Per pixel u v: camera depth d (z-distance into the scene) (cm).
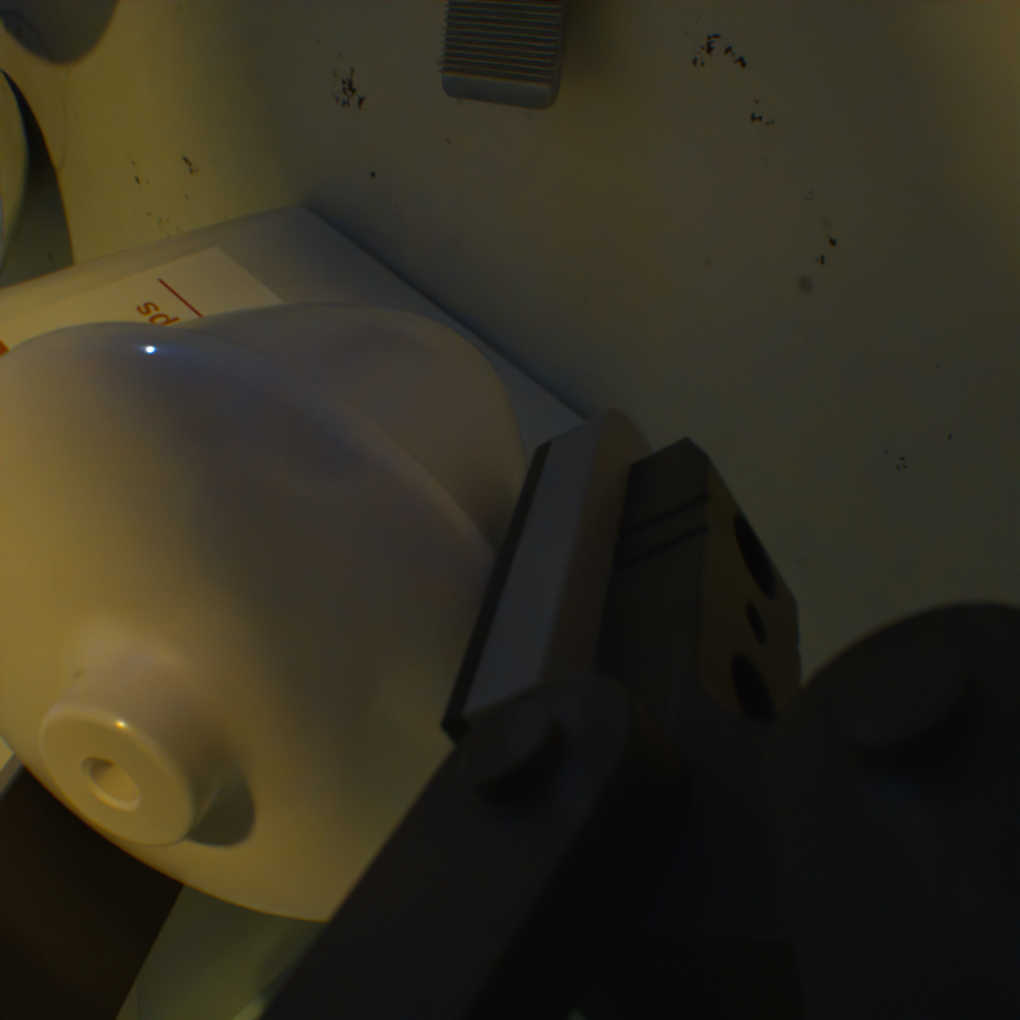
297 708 7.8
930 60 15.1
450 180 22.4
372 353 8.7
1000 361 16.6
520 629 6.3
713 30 17.2
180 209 29.1
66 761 7.7
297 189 25.6
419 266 24.1
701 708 5.3
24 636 8.3
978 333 16.7
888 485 19.0
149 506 7.2
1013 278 15.9
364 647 7.3
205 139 27.0
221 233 23.2
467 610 7.3
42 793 10.1
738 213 18.5
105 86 28.9
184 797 7.4
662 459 8.1
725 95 17.6
